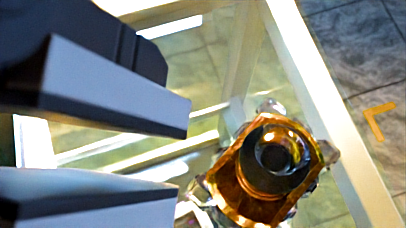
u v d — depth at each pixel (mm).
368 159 261
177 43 1364
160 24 304
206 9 310
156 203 56
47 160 230
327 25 1403
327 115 271
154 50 59
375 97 1310
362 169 258
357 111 1291
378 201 251
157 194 56
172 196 62
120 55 51
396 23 1412
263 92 1307
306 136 215
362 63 1353
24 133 232
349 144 264
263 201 201
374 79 1333
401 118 1286
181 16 307
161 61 62
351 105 1298
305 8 1426
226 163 208
